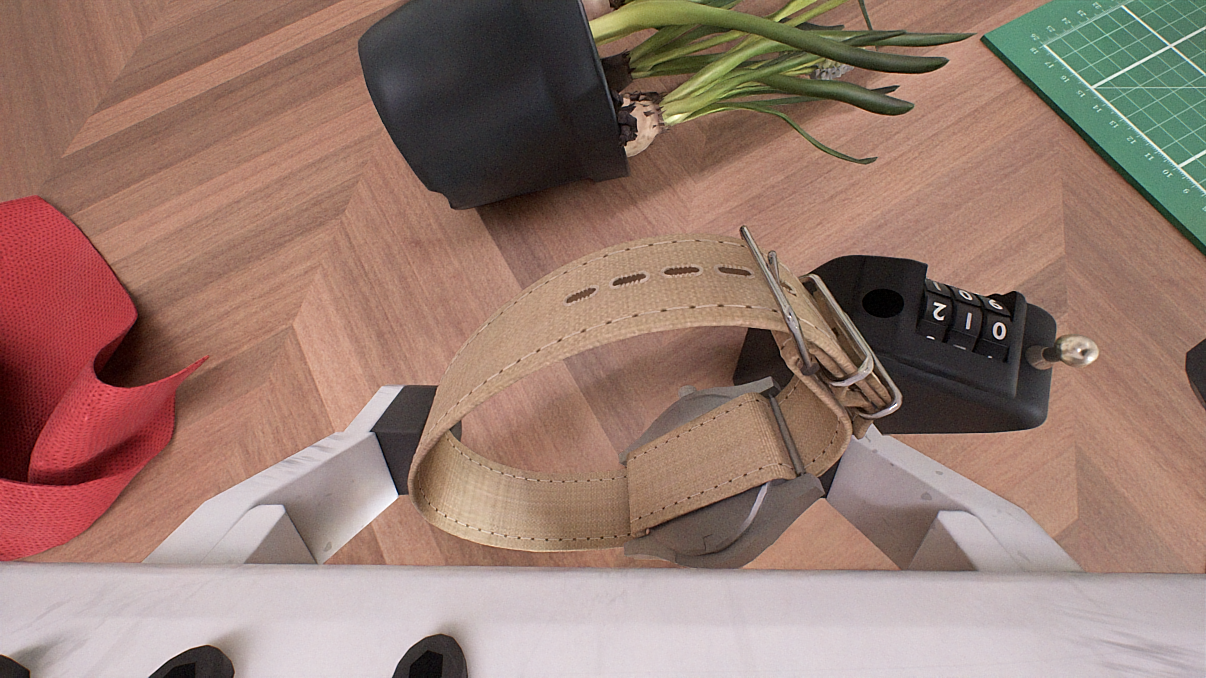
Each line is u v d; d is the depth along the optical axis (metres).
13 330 0.181
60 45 0.230
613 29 0.115
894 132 0.193
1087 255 0.173
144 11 0.234
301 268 0.186
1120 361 0.161
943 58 0.084
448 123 0.131
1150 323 0.165
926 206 0.182
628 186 0.191
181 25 0.230
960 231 0.179
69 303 0.184
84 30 0.232
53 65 0.226
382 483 0.081
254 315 0.181
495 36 0.121
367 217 0.192
